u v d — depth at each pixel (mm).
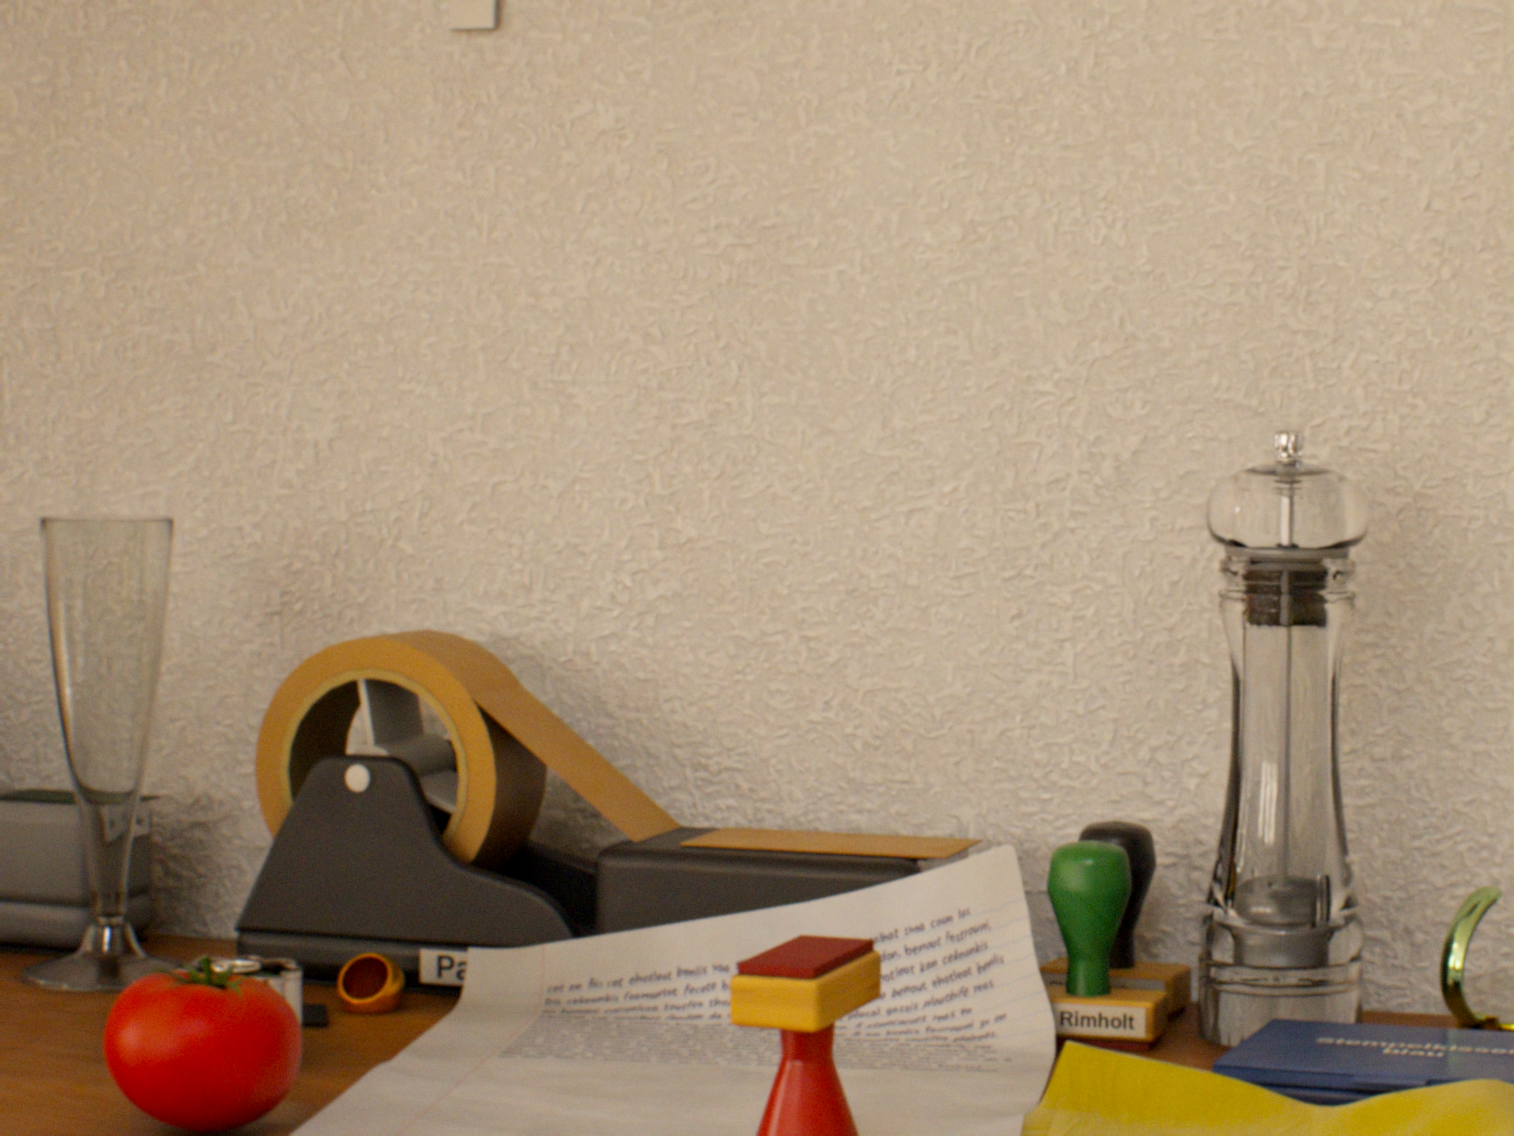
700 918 1180
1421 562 1216
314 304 1317
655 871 1184
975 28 1251
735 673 1278
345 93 1312
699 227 1278
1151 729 1241
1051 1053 1117
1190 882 1239
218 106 1325
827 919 1168
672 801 1286
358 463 1314
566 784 1296
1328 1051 1065
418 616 1309
